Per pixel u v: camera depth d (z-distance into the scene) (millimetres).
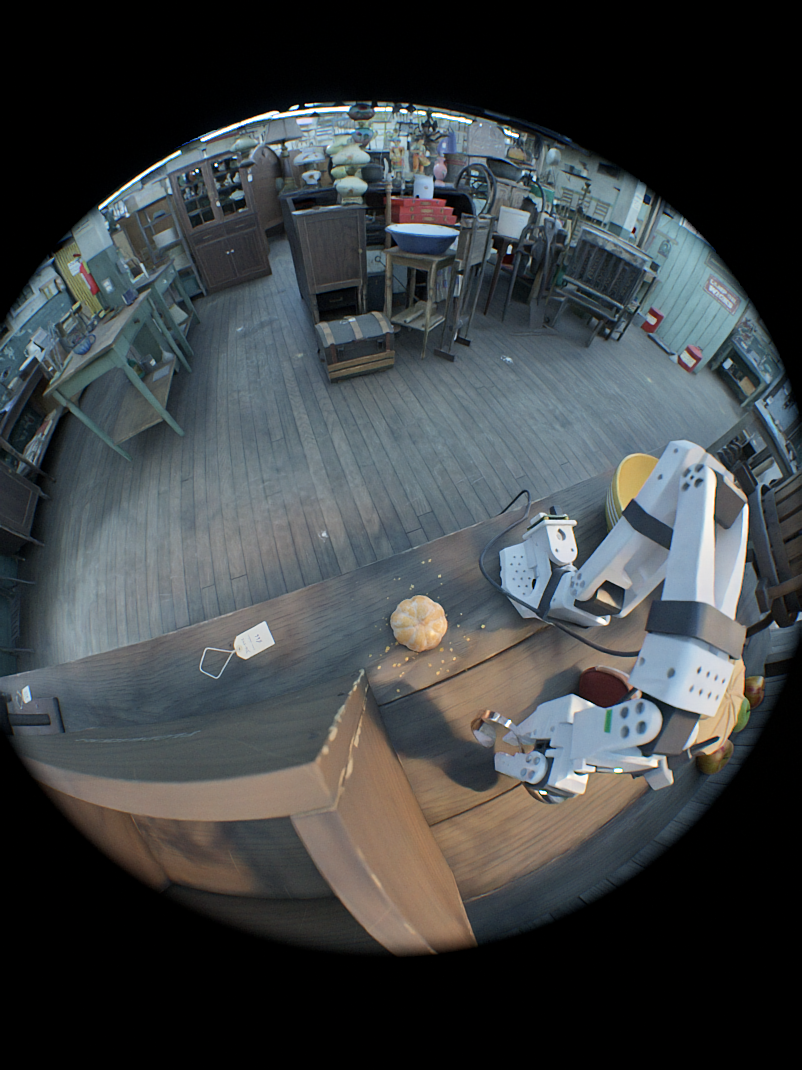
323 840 57
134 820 155
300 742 92
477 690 261
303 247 1187
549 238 1269
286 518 1222
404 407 1501
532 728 165
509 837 184
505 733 240
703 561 81
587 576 173
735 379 1927
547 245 1325
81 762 67
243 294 2391
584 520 341
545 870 149
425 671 271
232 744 107
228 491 1287
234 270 2394
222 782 65
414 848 109
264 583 1100
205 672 266
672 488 116
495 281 1702
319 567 1128
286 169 950
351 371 1547
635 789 182
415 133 791
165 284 1371
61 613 990
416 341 1799
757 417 708
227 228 1863
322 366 1679
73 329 1494
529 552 297
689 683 64
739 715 146
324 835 58
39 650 873
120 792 54
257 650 279
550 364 1735
